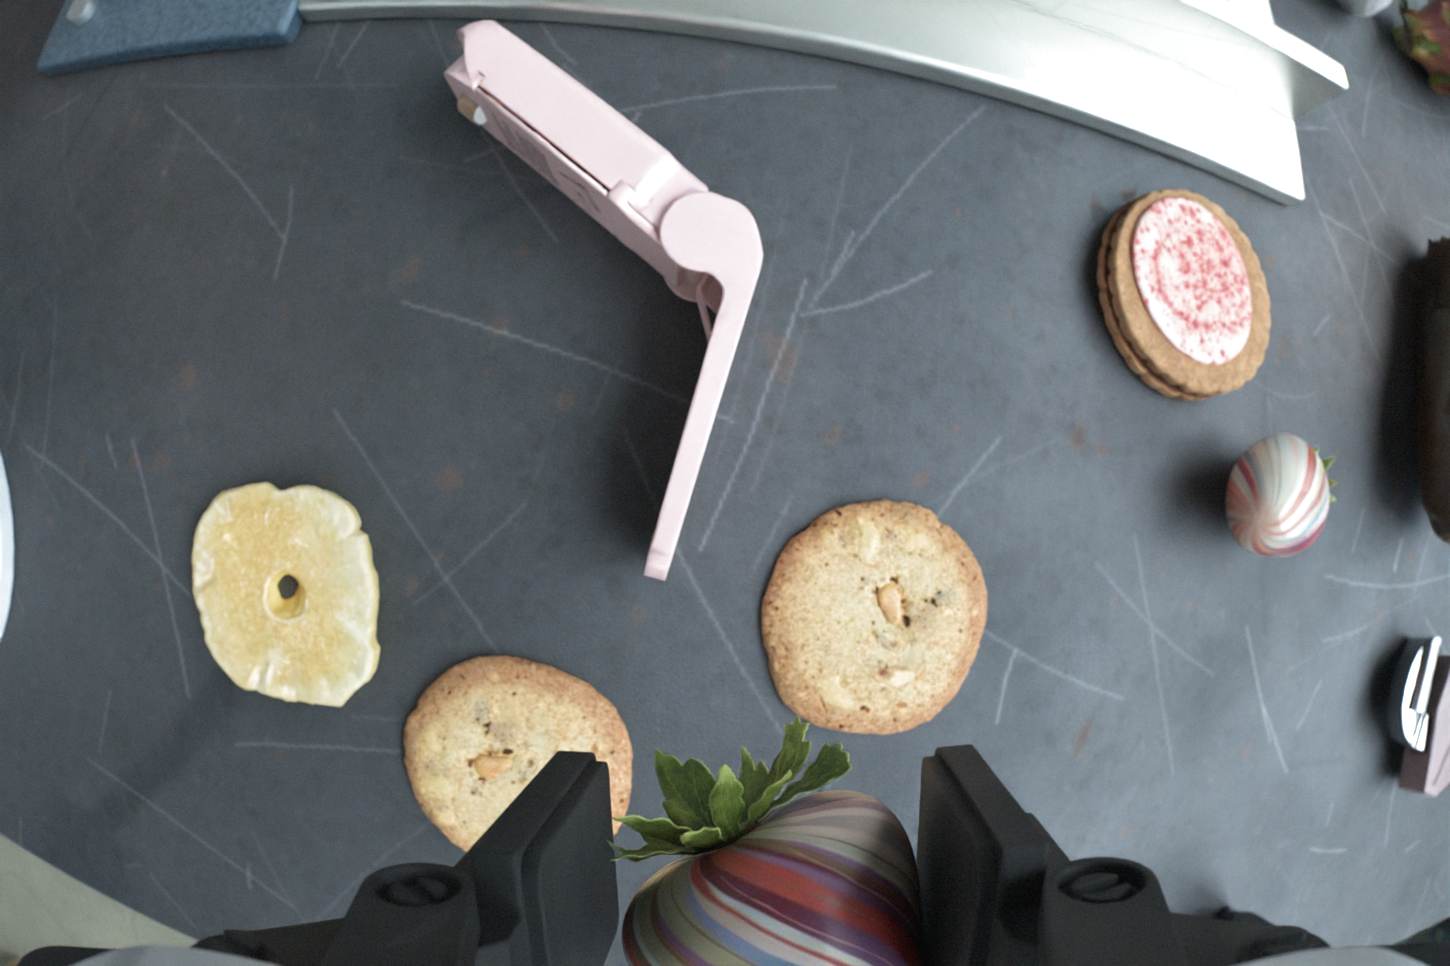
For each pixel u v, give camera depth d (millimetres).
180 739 216
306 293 226
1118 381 241
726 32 231
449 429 227
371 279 227
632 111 235
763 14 227
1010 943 64
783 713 229
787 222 236
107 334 220
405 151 230
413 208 229
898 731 229
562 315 231
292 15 219
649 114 235
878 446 235
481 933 68
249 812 216
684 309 233
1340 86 204
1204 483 242
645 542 229
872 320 236
